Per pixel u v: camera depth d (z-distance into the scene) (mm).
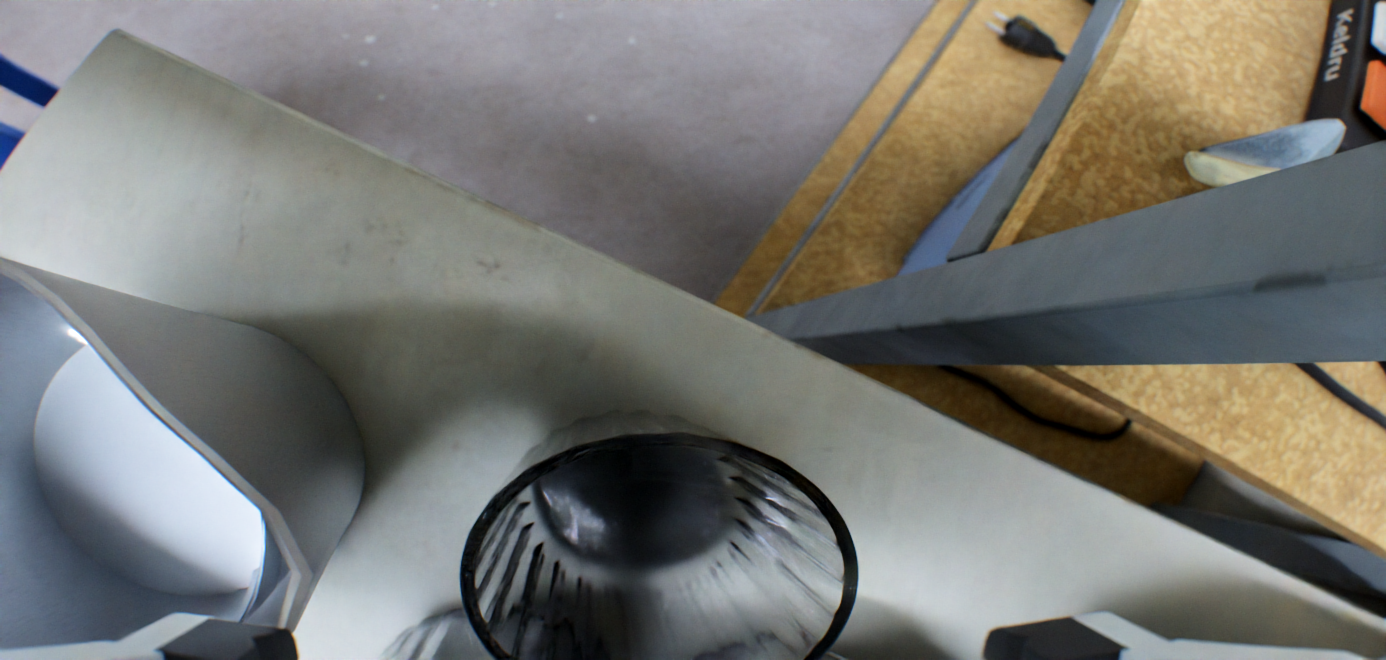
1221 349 158
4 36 1029
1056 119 283
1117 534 250
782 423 239
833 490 239
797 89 1199
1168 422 256
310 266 225
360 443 214
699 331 238
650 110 1166
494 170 1129
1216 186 268
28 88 676
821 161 1066
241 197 224
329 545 123
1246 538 538
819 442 240
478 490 226
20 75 648
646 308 237
